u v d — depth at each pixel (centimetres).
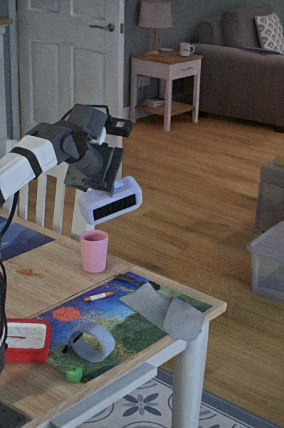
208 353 290.6
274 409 258.3
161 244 381.7
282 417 254.1
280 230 342.6
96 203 158.9
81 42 441.0
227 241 386.8
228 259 367.5
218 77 578.2
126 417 252.7
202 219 412.5
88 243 191.3
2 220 225.1
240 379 274.8
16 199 136.2
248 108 573.6
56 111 476.8
